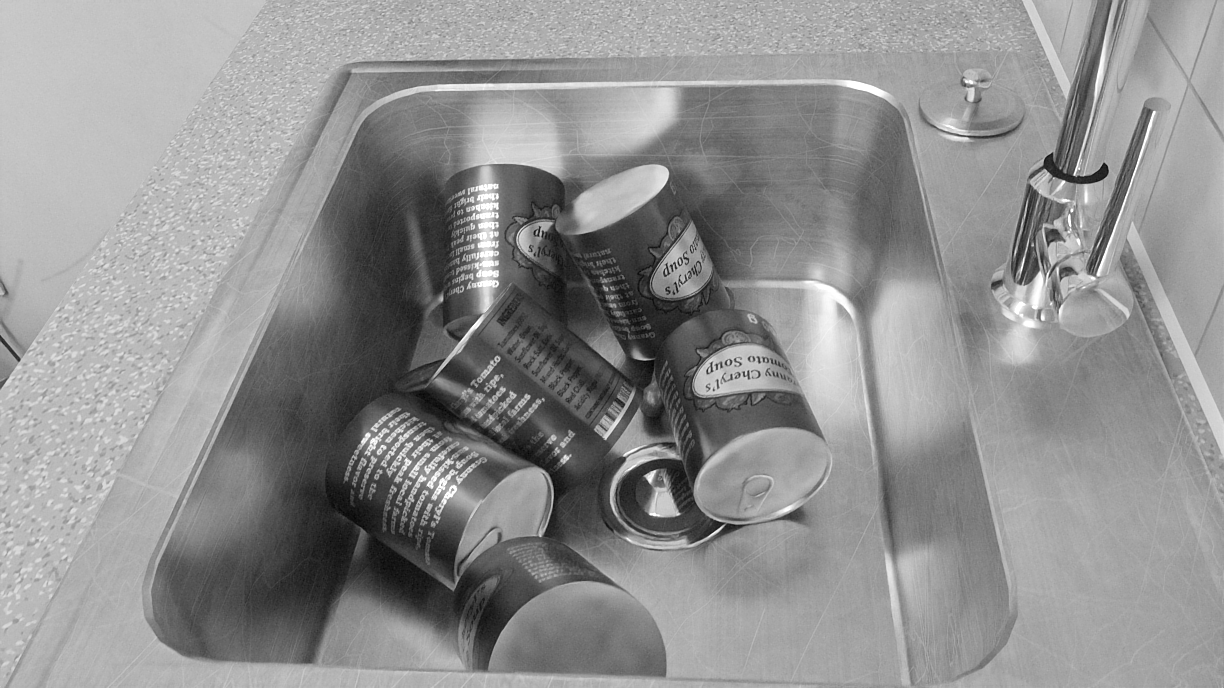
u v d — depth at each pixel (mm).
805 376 788
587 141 800
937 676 556
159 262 649
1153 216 588
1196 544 459
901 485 664
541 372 655
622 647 516
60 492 519
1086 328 502
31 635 461
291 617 616
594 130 794
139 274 642
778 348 706
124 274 642
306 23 872
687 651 629
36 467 532
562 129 796
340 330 704
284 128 755
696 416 665
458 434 651
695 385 678
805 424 648
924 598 591
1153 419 511
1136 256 603
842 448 736
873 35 806
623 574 671
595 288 761
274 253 645
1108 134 502
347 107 766
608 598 513
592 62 791
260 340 593
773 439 647
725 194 820
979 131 692
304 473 641
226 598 545
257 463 583
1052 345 552
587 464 663
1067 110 502
